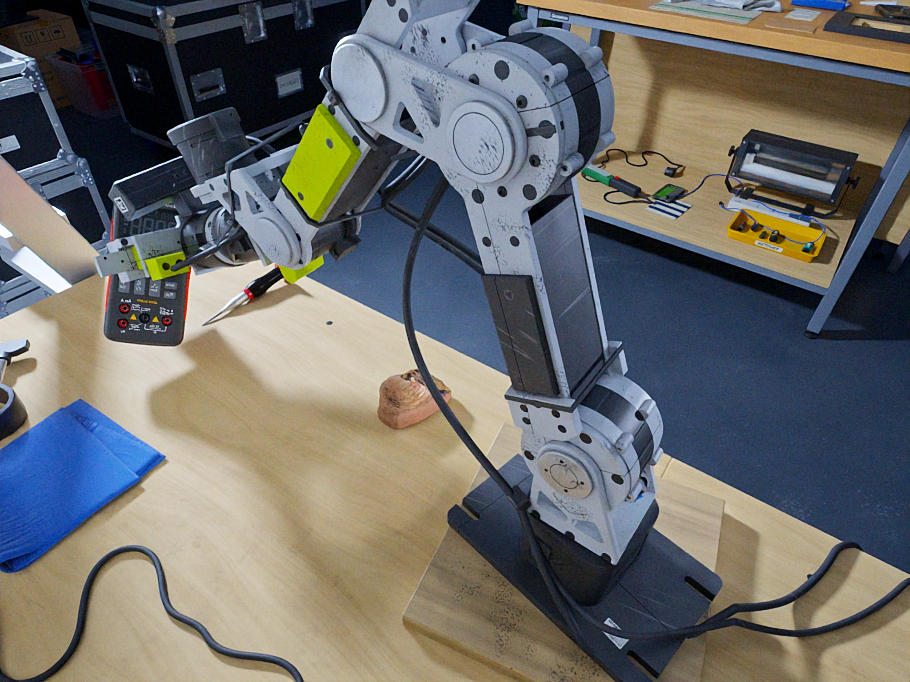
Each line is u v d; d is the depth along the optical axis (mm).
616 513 451
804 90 2187
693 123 2479
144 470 592
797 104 2224
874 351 1981
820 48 1554
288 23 2782
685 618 468
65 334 750
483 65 285
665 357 1936
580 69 297
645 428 402
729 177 2462
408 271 455
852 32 1583
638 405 406
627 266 2337
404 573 520
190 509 564
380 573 520
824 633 489
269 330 765
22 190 750
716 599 509
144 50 2476
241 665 461
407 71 305
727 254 2036
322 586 510
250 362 719
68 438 616
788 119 2268
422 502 575
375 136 357
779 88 2230
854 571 531
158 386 685
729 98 2348
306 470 601
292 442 628
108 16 2493
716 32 1674
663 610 472
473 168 309
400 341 754
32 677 451
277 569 520
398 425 628
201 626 477
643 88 2522
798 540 553
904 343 2016
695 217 2199
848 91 2111
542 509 447
